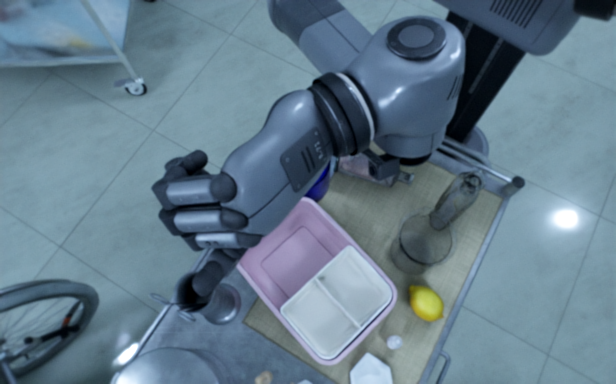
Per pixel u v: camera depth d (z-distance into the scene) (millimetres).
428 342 751
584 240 1682
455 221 827
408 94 305
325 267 731
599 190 1754
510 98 1912
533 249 1672
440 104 321
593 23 2050
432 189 851
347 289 775
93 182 1797
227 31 2064
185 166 311
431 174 861
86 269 1669
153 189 285
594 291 1613
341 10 464
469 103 1257
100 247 1699
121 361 1550
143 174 1807
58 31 1776
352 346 684
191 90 1950
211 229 288
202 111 1911
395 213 834
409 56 301
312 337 747
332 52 429
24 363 1492
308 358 744
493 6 729
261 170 277
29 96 1952
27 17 1804
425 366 737
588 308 1592
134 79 1823
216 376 614
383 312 702
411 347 748
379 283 747
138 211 1750
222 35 2057
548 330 1567
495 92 1158
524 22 716
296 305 767
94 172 1813
